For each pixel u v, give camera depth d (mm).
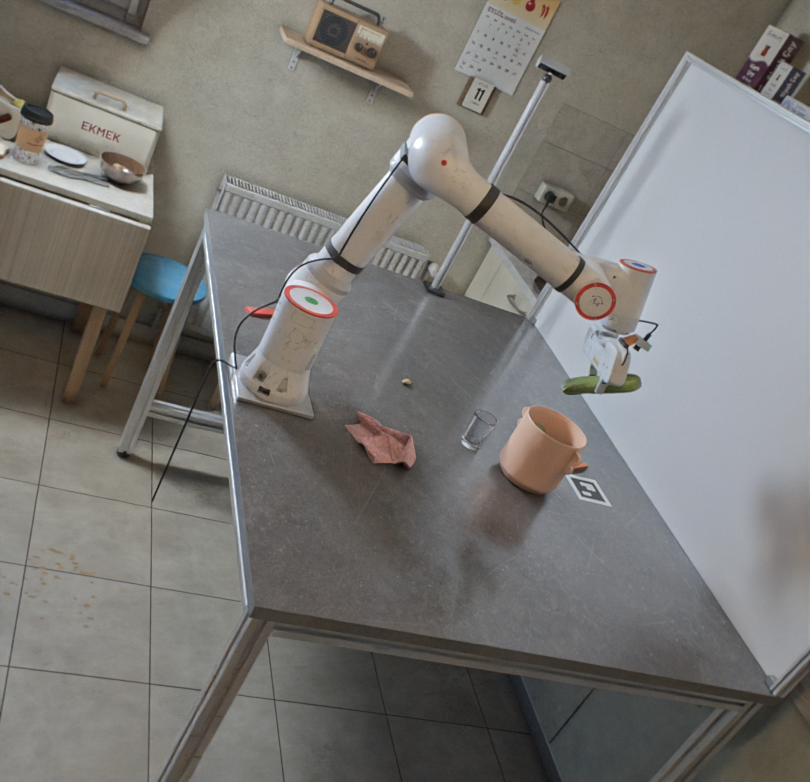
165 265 3243
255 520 1594
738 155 2380
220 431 3025
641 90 3445
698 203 2471
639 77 3414
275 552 1549
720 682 1817
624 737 2351
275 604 1449
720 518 2125
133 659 2380
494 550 1844
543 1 3188
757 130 2342
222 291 2248
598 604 1851
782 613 1915
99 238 2734
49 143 2868
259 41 3085
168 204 3341
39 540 2568
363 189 3452
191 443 3232
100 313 2948
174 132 3200
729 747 2061
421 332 2579
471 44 3222
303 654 2650
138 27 3031
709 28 3362
